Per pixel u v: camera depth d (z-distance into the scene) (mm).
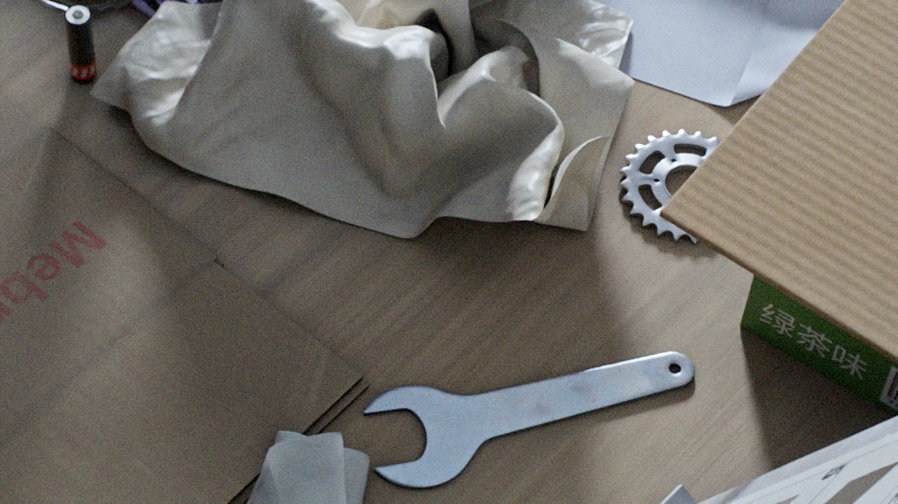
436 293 1238
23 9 1327
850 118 1194
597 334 1230
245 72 1250
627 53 1333
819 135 1187
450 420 1193
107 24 1324
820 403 1214
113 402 1183
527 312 1235
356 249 1251
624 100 1253
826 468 1011
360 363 1212
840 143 1185
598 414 1203
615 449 1193
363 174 1262
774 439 1201
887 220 1161
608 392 1207
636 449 1193
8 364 1191
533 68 1268
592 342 1227
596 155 1216
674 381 1213
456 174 1248
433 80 1207
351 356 1214
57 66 1306
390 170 1238
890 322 1128
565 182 1238
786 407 1212
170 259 1232
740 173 1171
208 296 1220
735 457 1194
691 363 1220
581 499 1176
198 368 1196
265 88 1255
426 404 1197
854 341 1188
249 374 1196
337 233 1255
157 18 1290
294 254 1247
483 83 1205
